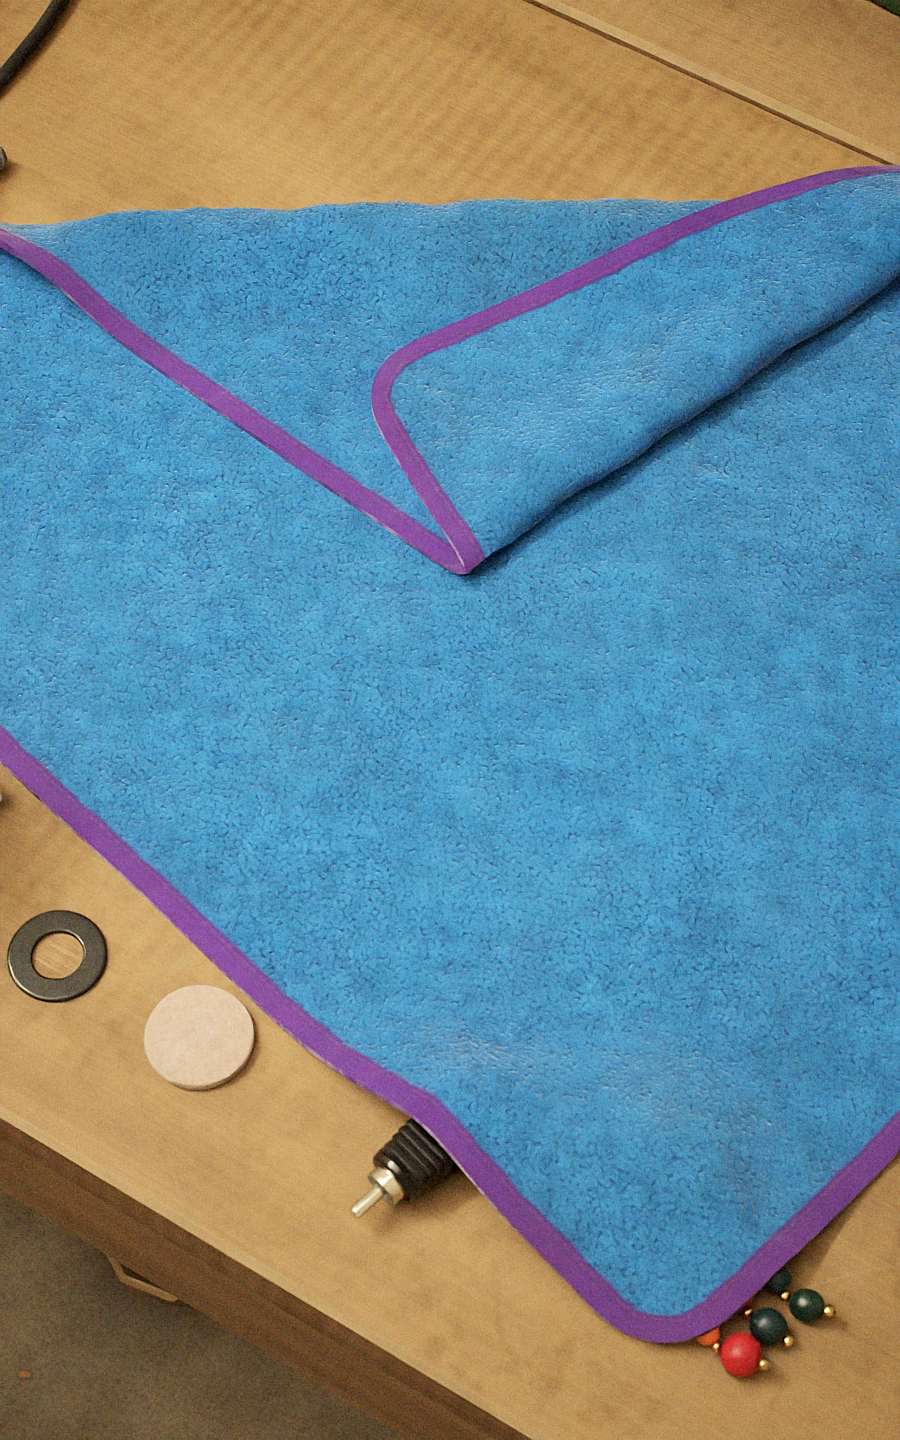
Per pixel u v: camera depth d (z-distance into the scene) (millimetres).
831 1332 547
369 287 673
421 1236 555
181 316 670
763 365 663
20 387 660
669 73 721
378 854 597
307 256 675
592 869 597
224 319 670
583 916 591
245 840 598
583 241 677
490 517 633
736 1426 537
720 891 594
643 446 648
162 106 711
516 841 600
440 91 716
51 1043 575
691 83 719
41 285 677
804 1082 572
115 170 699
